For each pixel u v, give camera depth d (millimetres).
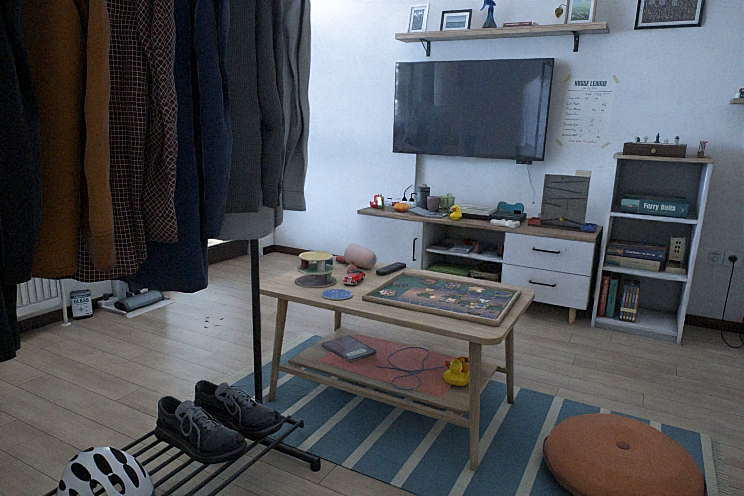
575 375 2279
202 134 1092
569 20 2770
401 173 3554
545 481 1591
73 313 2713
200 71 1054
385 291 1826
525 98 2992
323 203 3906
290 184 1424
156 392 2046
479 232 3376
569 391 2141
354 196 3767
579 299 2759
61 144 857
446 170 3398
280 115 1259
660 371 2338
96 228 876
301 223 4041
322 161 3836
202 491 1516
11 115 749
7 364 2237
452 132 3235
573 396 2103
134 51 952
